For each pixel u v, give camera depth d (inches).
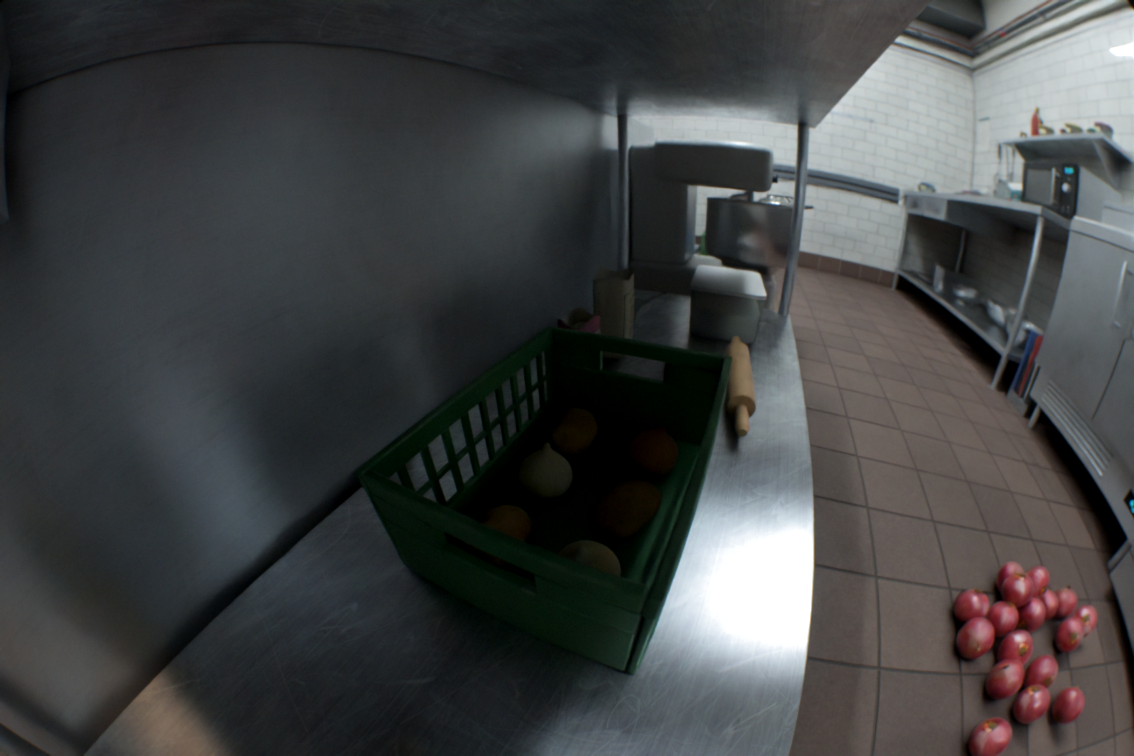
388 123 17.52
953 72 48.61
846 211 96.83
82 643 5.16
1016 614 11.44
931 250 86.06
